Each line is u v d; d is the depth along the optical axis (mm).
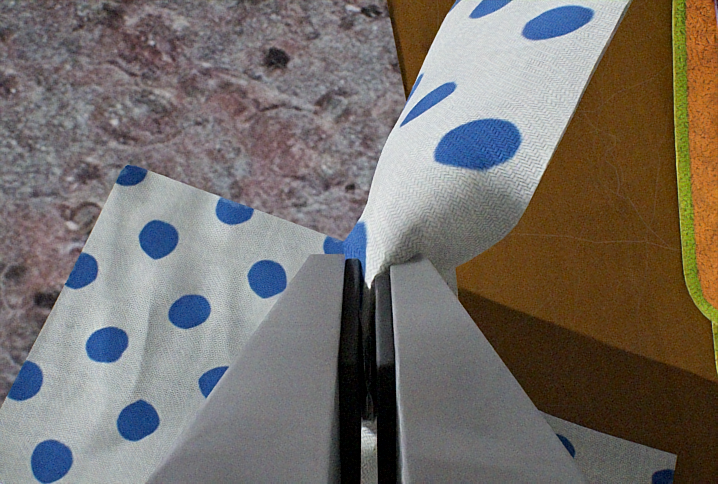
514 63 148
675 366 295
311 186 303
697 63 315
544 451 80
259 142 306
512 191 129
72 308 286
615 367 293
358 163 306
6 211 294
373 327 121
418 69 317
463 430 83
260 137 306
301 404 89
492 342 293
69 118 304
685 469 286
